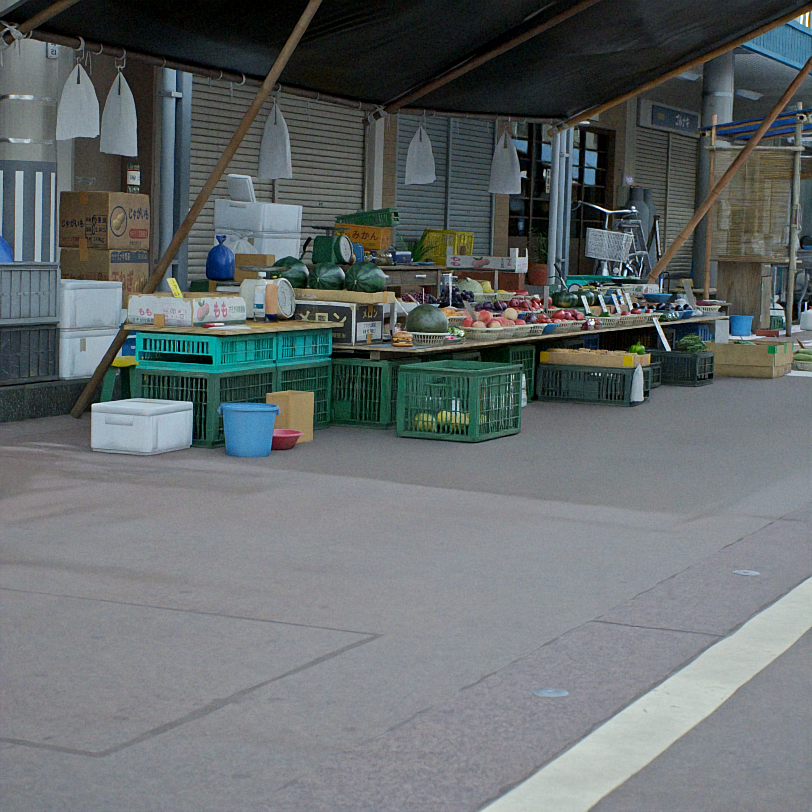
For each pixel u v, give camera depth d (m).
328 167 18.481
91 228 9.945
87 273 9.978
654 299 13.018
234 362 8.101
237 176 12.541
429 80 12.042
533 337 9.784
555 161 15.391
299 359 8.267
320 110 18.265
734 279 18.454
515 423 8.551
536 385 10.274
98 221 9.926
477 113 13.641
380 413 8.535
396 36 10.636
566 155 16.711
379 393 8.919
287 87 10.974
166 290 10.574
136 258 10.174
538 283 22.911
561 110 14.808
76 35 9.005
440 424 8.391
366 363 8.546
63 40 8.915
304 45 10.020
